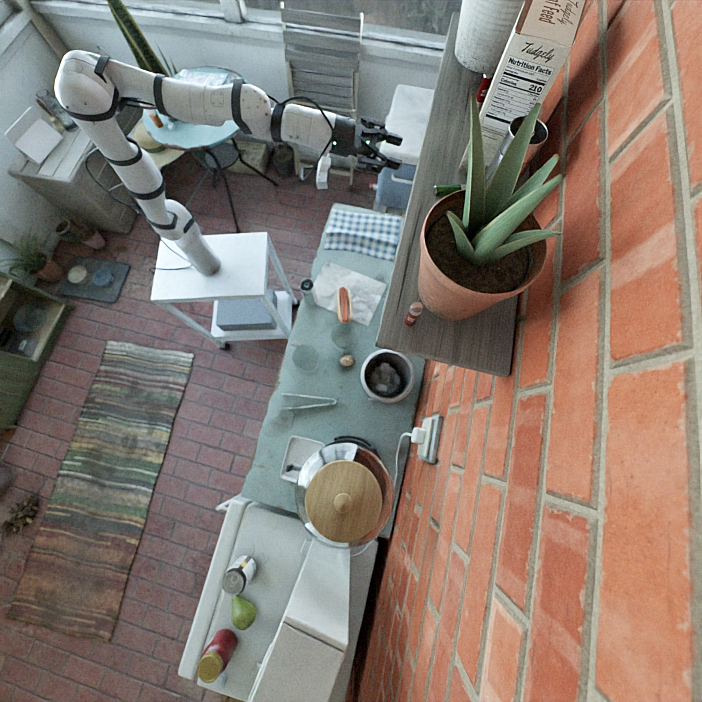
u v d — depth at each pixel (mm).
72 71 522
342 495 511
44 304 1933
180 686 1457
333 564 653
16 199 1858
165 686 1457
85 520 1663
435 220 350
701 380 166
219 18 1576
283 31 1513
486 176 416
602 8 368
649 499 176
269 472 933
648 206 228
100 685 1459
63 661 1485
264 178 2299
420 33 1524
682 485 160
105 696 1445
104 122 583
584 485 228
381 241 1132
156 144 1743
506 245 274
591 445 231
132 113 1996
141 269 2098
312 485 535
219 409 1836
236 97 583
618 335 231
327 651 415
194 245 1059
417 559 592
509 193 297
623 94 287
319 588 533
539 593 245
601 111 321
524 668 243
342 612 488
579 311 285
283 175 2297
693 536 149
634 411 201
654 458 179
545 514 264
